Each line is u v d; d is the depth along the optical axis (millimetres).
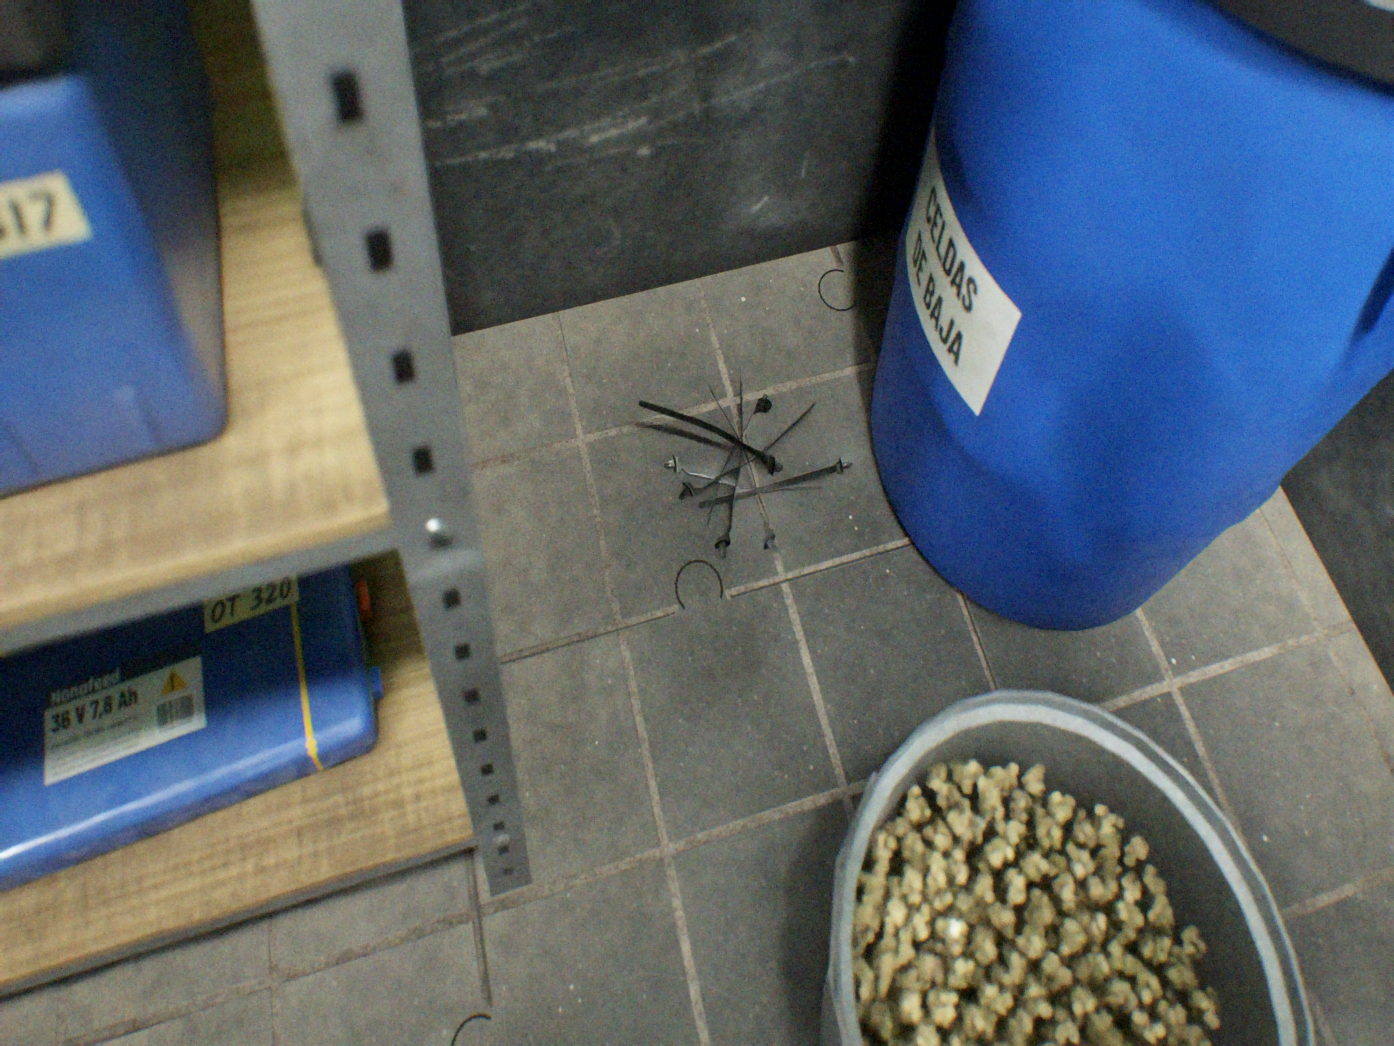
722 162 1036
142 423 409
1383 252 567
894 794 689
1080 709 688
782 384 1092
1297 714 943
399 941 841
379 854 734
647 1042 811
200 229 441
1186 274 615
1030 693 687
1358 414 945
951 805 746
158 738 724
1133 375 684
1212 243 594
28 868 695
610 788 898
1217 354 642
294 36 261
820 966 838
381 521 432
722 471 1019
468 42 858
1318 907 868
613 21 883
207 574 426
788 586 989
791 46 956
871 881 671
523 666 946
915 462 935
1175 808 674
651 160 1008
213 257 458
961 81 731
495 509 1017
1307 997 838
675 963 837
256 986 823
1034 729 703
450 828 743
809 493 1033
